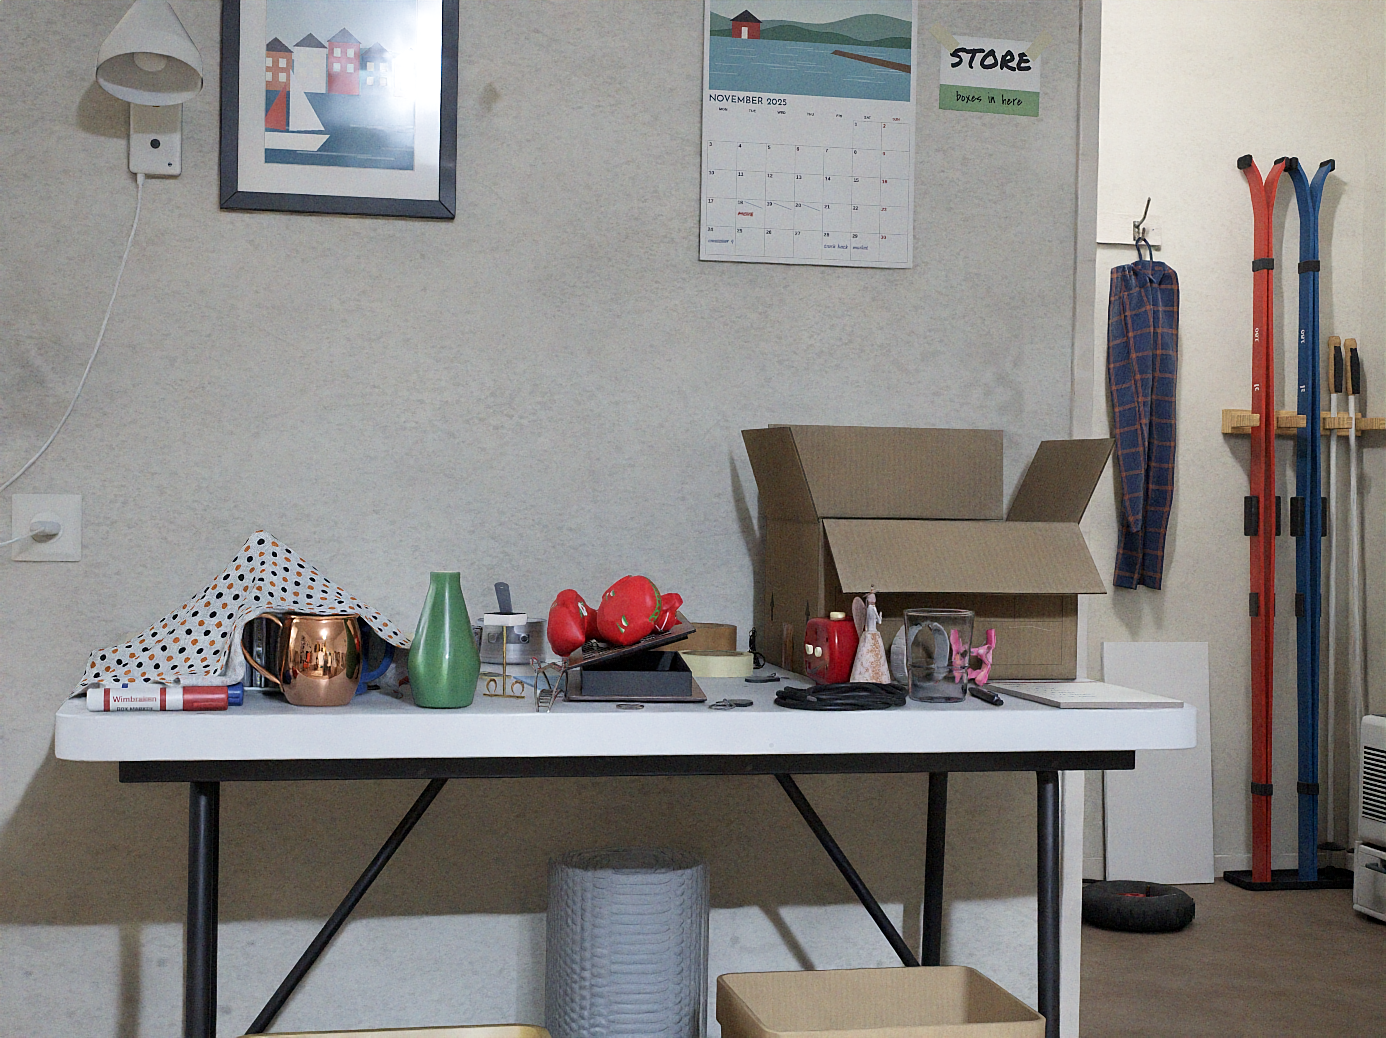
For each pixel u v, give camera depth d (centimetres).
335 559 263.8
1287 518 513.3
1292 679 514.6
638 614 218.0
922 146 279.5
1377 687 506.2
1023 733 217.8
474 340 267.0
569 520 270.2
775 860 277.3
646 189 271.4
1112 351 493.8
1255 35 508.4
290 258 261.7
